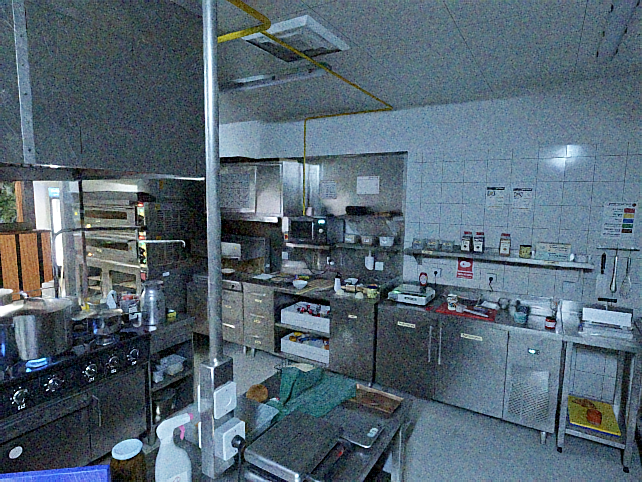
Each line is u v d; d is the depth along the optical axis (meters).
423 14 1.990
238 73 2.985
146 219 4.238
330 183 4.328
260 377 3.895
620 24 1.905
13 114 1.354
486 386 2.985
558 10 1.929
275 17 2.045
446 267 3.748
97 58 1.585
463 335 3.039
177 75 1.921
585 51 2.453
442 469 2.604
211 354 1.149
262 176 4.338
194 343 4.769
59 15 1.455
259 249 4.549
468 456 2.740
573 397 3.142
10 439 2.008
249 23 2.120
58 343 2.129
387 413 1.662
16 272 6.161
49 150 1.459
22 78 1.368
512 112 3.328
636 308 3.009
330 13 1.993
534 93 3.230
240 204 4.521
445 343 3.122
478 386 3.017
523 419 2.868
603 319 2.739
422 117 3.733
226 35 2.152
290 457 1.206
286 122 4.571
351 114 4.122
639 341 2.575
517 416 2.888
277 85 3.292
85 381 2.291
